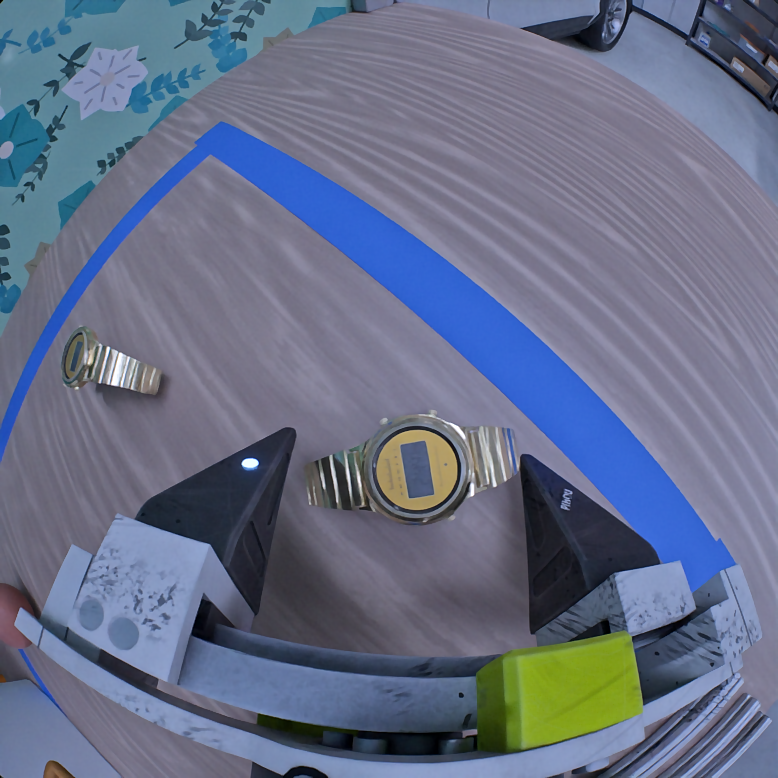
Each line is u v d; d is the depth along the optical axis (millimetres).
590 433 129
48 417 168
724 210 140
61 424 164
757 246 132
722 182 144
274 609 129
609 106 166
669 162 151
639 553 68
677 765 61
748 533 104
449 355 142
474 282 147
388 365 144
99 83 135
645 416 127
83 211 212
